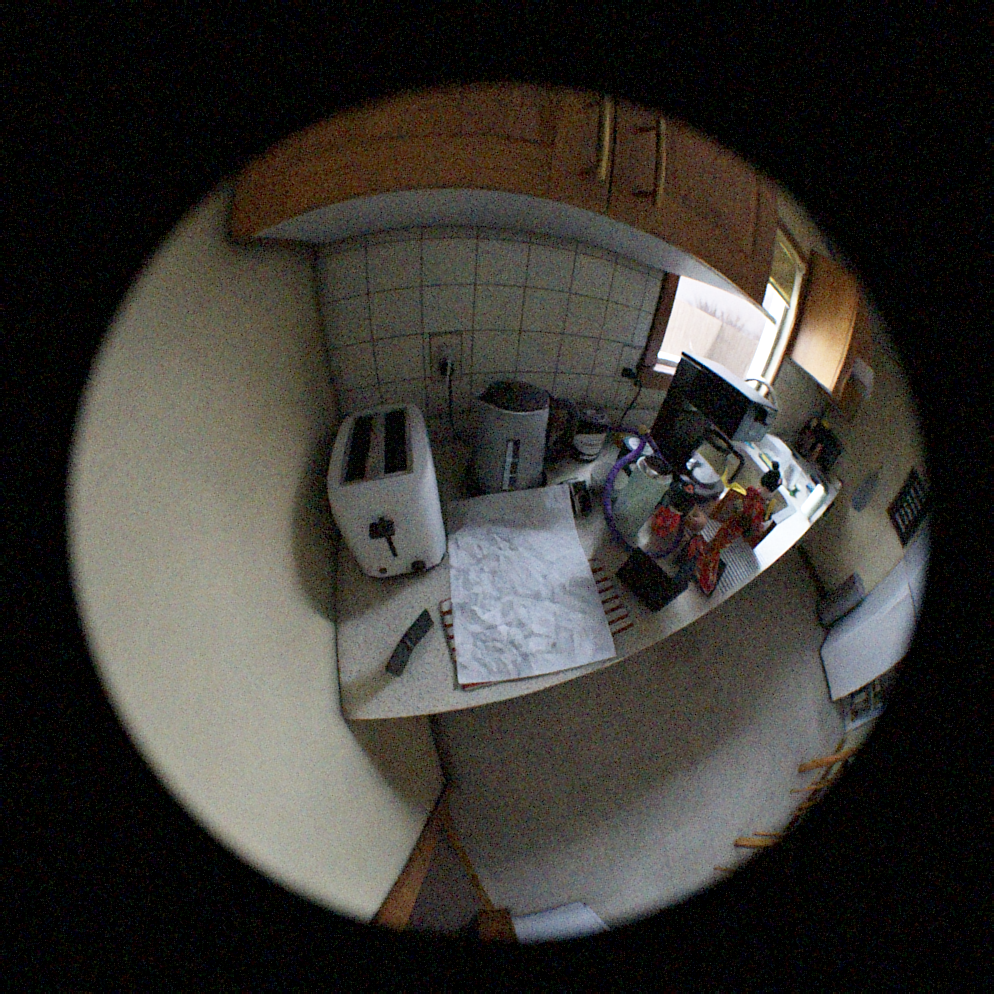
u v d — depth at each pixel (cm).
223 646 12.7
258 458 23.5
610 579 48.3
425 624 37.6
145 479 6.8
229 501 17.7
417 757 55.0
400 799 31.1
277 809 6.9
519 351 58.3
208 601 12.5
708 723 88.4
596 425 60.7
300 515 34.1
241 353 17.3
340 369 49.4
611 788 73.5
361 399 56.7
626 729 94.2
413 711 31.7
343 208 12.6
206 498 14.2
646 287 47.8
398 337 48.6
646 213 15.0
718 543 44.2
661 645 122.6
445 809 49.1
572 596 45.4
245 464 20.8
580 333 57.1
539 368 63.0
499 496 54.7
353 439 40.6
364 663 35.3
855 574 81.7
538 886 32.8
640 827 53.6
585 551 52.0
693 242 17.2
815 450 105.6
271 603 22.4
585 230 26.8
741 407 40.5
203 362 11.5
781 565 158.0
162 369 6.5
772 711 80.0
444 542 48.3
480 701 33.7
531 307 50.1
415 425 42.5
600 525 56.5
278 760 11.9
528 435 46.2
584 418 61.5
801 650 103.0
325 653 31.9
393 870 11.4
